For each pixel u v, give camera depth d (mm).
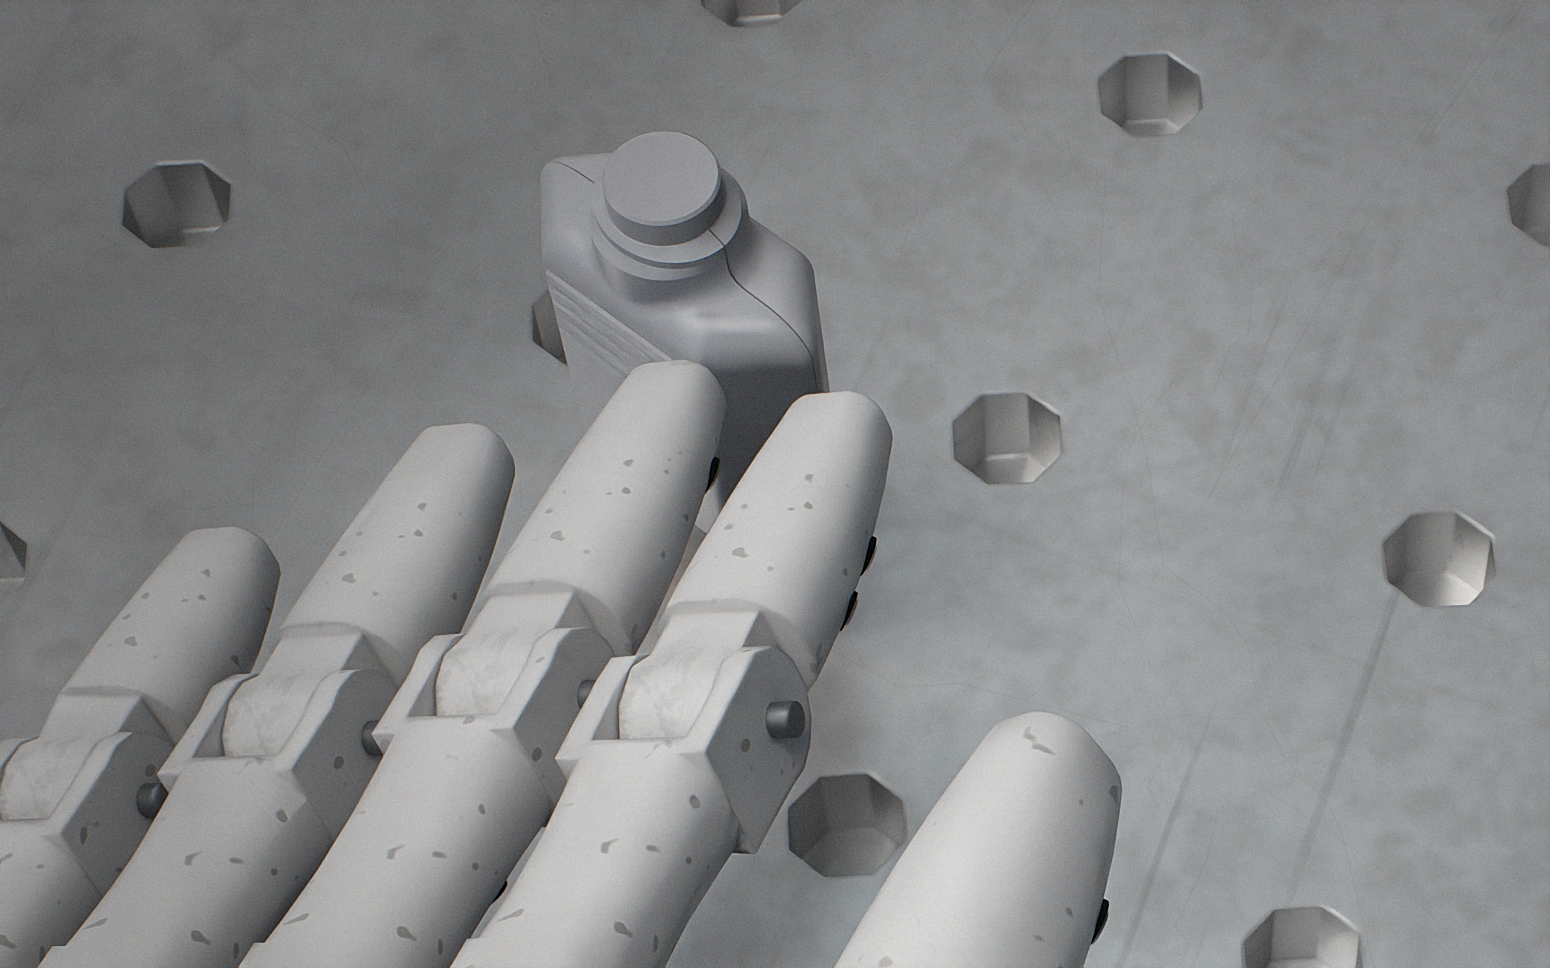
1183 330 401
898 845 382
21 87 411
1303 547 388
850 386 395
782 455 307
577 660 298
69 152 407
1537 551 388
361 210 404
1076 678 379
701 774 280
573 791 280
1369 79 419
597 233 332
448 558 316
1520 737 377
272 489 386
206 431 390
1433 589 400
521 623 302
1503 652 382
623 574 306
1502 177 412
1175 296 403
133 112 410
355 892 278
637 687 289
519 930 268
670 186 329
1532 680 381
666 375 322
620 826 275
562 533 308
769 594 293
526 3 419
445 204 405
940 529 387
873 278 402
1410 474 393
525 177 407
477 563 320
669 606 296
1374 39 421
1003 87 416
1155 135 413
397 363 395
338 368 394
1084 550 386
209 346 395
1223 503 390
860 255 404
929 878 217
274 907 293
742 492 304
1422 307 403
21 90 411
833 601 299
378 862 280
